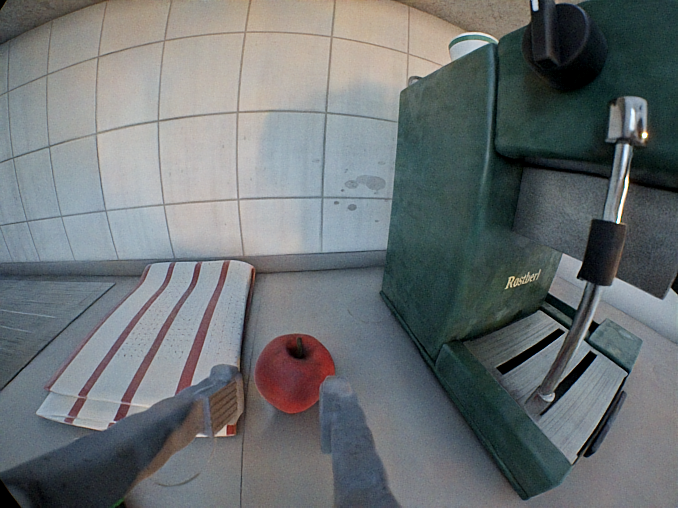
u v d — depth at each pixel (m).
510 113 0.097
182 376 0.137
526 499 0.060
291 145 0.327
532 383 0.123
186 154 0.280
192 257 0.342
